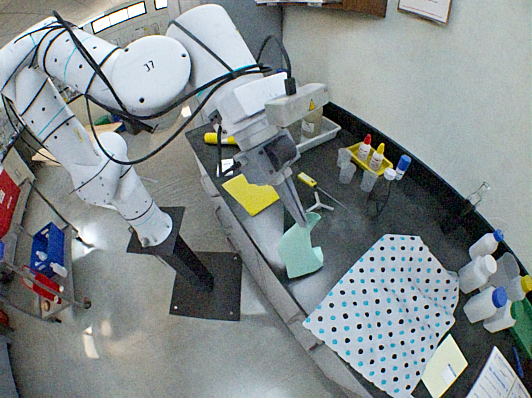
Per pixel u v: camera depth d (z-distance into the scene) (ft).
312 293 1.488
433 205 1.968
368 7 1.270
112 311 3.749
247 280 4.453
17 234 4.655
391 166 2.195
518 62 0.611
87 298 3.598
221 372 3.207
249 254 2.816
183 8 2.367
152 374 2.992
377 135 2.365
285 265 1.633
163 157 7.149
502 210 1.305
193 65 0.724
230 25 0.707
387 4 1.305
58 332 2.999
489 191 1.397
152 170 6.730
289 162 0.998
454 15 0.862
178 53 0.637
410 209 1.942
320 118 2.416
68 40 0.529
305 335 2.165
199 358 3.356
